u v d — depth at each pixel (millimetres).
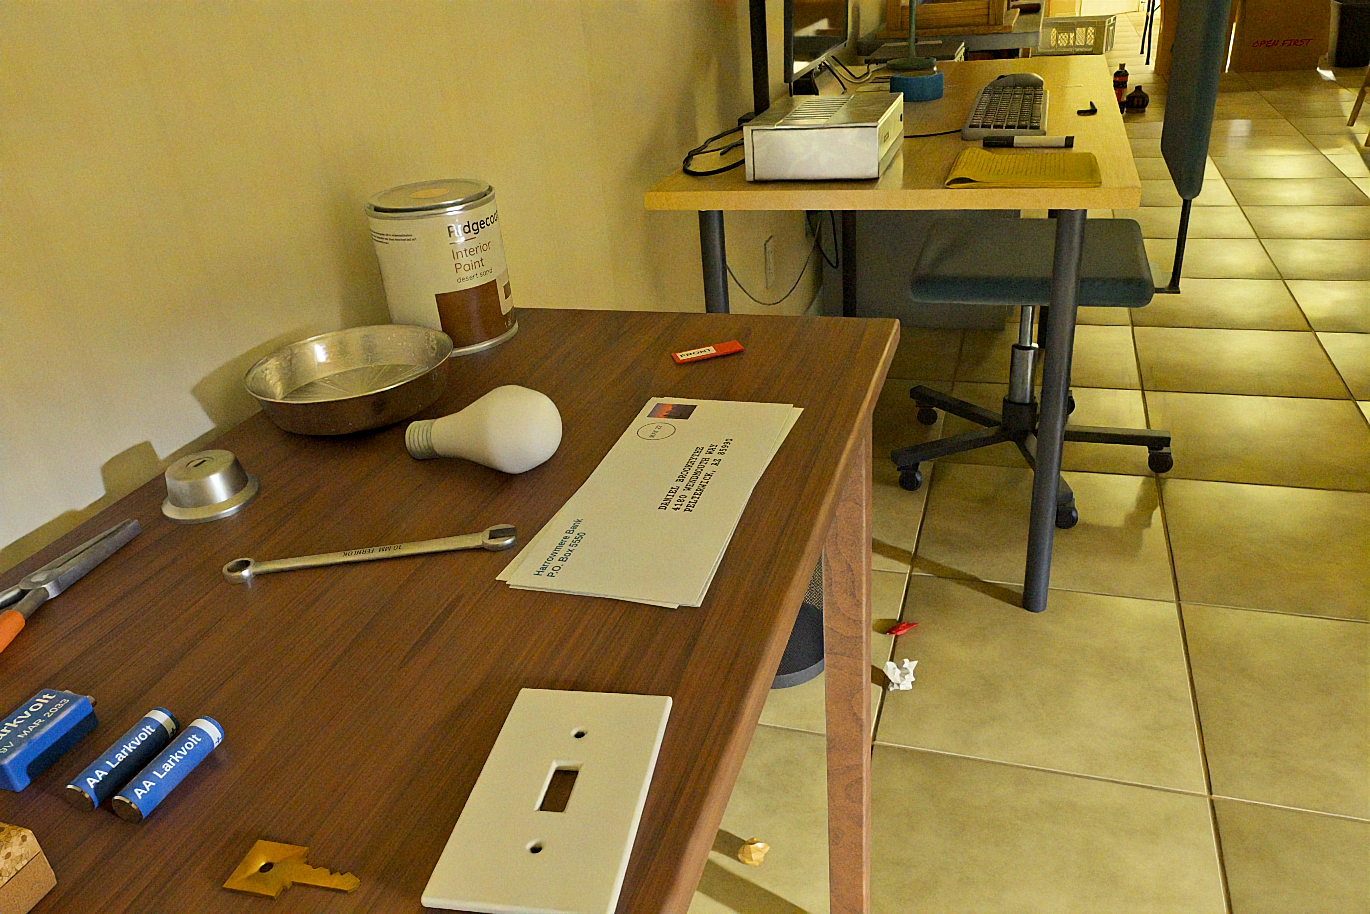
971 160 1460
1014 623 1712
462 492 632
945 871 1280
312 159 845
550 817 382
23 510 622
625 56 1554
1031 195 1362
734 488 603
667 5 1707
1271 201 3865
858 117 1466
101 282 663
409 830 389
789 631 504
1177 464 2144
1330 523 1901
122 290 678
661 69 1703
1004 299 1840
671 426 687
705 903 1266
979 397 2519
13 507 616
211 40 734
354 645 498
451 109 1038
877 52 2816
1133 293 1763
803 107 1591
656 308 1767
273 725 450
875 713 1546
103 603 551
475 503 617
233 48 754
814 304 3018
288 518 620
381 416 699
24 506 623
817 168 1479
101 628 529
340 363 804
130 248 682
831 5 1964
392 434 718
